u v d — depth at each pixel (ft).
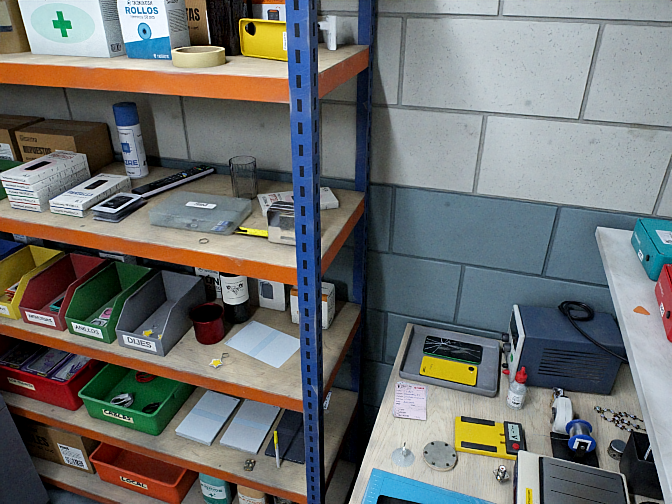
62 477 5.895
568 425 3.534
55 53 3.404
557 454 3.508
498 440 3.593
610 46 3.294
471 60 3.600
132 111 4.341
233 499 5.665
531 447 3.593
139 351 4.312
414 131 3.974
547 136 3.684
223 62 3.014
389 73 3.823
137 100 4.635
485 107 3.723
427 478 3.380
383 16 3.651
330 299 4.491
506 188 3.963
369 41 3.621
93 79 3.042
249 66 2.951
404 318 4.869
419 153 4.046
